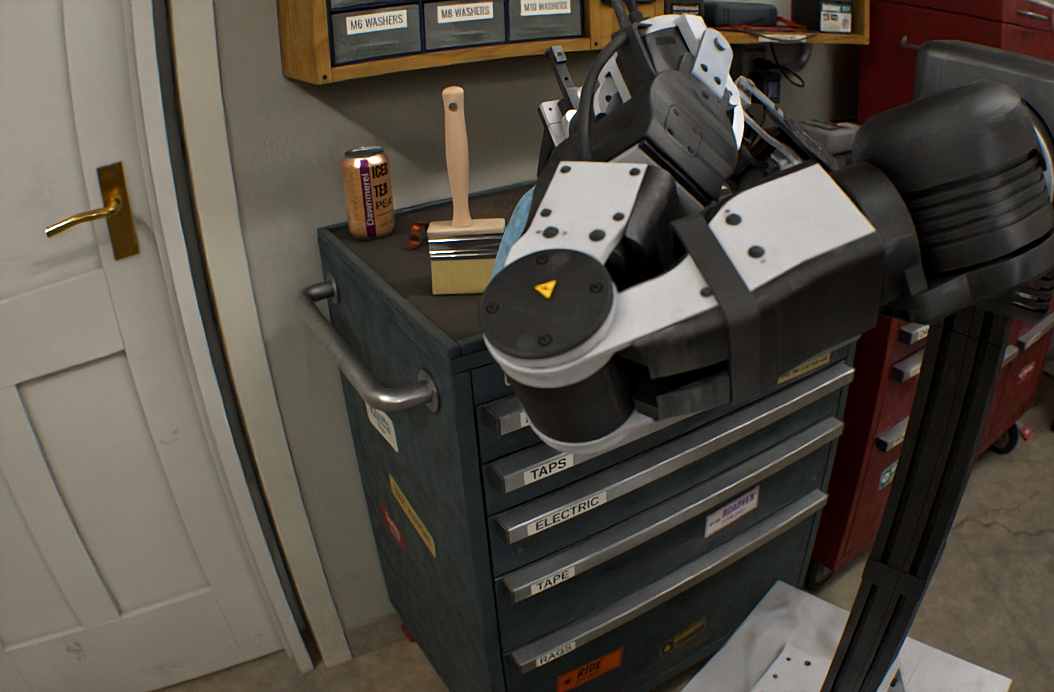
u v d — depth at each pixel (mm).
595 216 336
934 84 407
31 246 941
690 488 1021
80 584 1156
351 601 1413
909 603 583
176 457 1192
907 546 568
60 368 1021
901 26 1298
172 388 1147
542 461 809
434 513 929
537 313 307
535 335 300
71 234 974
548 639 975
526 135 1235
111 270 1020
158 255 1057
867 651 634
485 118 1183
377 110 1082
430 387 786
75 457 1095
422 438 878
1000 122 281
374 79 1059
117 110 936
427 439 862
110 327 1050
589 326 296
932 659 841
